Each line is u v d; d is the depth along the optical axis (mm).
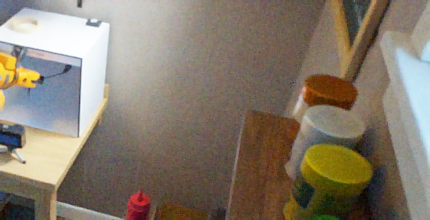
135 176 2263
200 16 1722
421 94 566
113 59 1927
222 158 2059
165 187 2250
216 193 2183
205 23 1732
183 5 1716
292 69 1740
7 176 1648
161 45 1831
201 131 2009
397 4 836
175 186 2229
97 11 1824
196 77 1869
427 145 487
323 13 1557
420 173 478
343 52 1037
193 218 2192
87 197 2441
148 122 2059
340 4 1226
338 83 790
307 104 780
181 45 1808
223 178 2121
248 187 732
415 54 650
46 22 1788
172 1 1719
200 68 1841
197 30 1756
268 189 732
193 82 1885
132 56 1895
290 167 750
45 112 1912
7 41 1650
